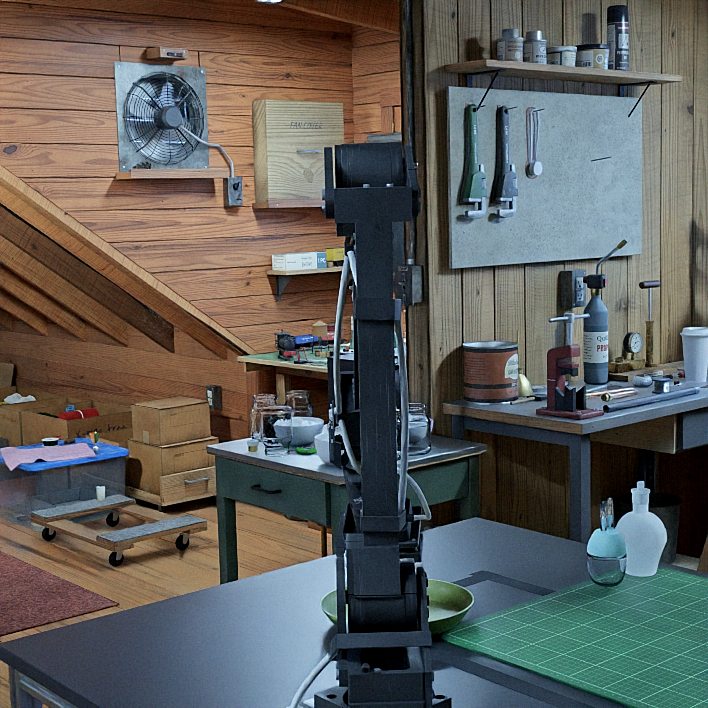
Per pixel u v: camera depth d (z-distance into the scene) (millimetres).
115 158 5188
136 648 1575
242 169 5624
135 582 4722
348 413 1407
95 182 5134
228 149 5565
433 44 3346
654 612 1650
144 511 5422
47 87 4961
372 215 1074
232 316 5648
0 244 6150
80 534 5063
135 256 5287
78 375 7134
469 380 3436
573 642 1546
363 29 5920
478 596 1746
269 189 5597
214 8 5459
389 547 1111
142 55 5236
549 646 1535
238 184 5531
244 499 3240
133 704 1396
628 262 3995
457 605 1672
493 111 3474
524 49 3465
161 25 5287
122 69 5175
